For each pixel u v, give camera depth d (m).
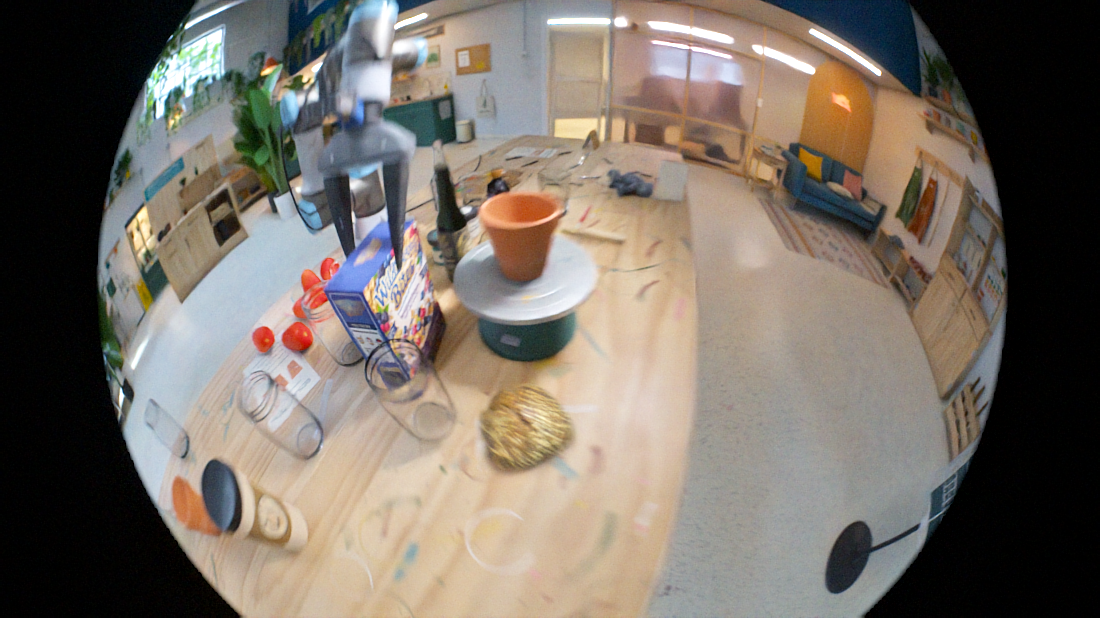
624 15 3.713
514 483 0.294
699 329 1.463
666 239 0.698
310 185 0.444
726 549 0.618
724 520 0.715
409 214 0.815
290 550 0.147
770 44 2.848
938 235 0.947
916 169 1.177
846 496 0.574
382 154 0.260
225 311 1.457
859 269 1.928
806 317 1.484
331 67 0.228
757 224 2.451
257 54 1.769
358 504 0.242
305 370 0.385
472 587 0.186
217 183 1.891
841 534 0.429
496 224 0.328
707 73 4.170
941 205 0.824
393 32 0.224
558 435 0.315
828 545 0.429
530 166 1.111
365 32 0.190
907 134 1.195
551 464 0.314
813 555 0.432
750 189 3.242
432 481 0.286
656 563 0.207
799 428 0.940
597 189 0.928
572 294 0.380
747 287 1.723
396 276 0.316
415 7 2.487
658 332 0.474
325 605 0.101
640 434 0.340
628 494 0.280
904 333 1.212
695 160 4.022
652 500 0.270
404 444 0.320
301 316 0.461
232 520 0.073
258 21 1.705
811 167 2.634
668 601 0.501
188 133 1.542
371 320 0.276
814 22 1.181
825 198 2.471
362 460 0.291
